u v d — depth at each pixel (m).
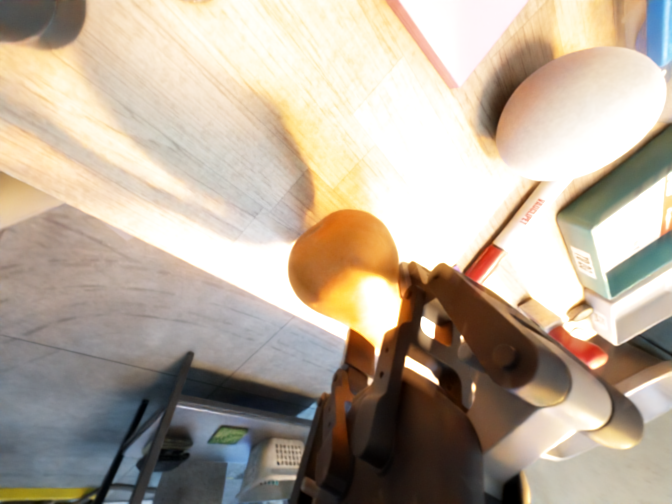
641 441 0.768
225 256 0.176
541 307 0.281
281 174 0.153
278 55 0.122
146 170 0.136
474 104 0.157
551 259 0.266
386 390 0.072
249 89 0.127
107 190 0.137
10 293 1.006
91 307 1.123
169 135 0.130
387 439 0.065
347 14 0.119
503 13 0.125
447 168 0.177
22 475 1.703
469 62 0.134
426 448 0.055
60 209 0.884
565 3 0.138
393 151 0.161
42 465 1.692
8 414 1.365
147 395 1.541
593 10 0.143
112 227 0.945
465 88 0.150
